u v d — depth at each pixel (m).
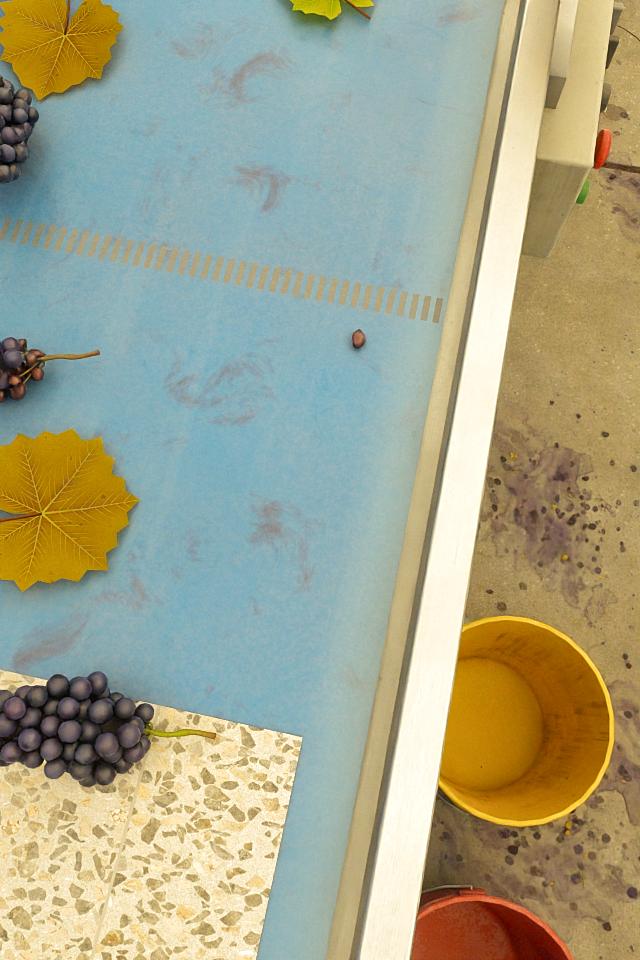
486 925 1.287
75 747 0.460
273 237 0.626
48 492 0.554
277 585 0.539
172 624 0.530
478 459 0.534
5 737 0.461
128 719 0.477
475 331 0.565
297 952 0.470
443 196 0.639
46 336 0.597
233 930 0.472
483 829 1.338
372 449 0.570
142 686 0.517
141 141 0.655
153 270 0.616
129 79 0.675
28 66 0.673
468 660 1.415
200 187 0.641
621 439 1.563
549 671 1.295
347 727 0.510
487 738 1.378
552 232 0.875
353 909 0.490
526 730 1.382
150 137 0.656
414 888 0.452
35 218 0.630
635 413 1.580
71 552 0.539
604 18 0.831
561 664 1.241
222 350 0.595
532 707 1.394
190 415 0.578
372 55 0.685
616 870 1.319
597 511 1.516
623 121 1.808
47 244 0.623
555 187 0.809
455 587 0.507
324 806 0.495
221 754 0.503
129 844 0.486
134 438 0.572
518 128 0.622
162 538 0.549
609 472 1.541
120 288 0.611
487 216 0.597
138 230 0.627
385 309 0.606
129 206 0.634
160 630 0.529
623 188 1.750
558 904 1.303
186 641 0.527
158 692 0.516
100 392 0.583
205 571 0.541
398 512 0.556
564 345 1.627
